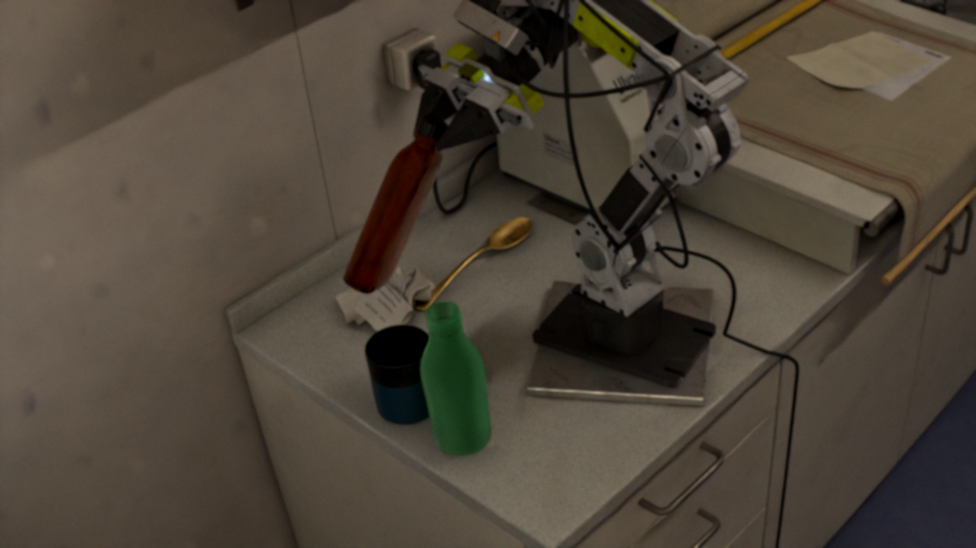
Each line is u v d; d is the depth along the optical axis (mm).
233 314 1628
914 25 2010
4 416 1423
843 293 1628
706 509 1637
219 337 1646
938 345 2167
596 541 1427
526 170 1852
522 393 1502
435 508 1463
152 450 1633
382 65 1668
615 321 1480
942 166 1649
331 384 1546
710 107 1198
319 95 1605
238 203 1577
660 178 1299
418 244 1779
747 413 1607
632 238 1407
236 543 1839
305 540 1896
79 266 1425
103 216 1423
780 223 1678
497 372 1537
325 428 1584
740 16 1936
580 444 1422
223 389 1691
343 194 1715
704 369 1485
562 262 1713
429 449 1437
